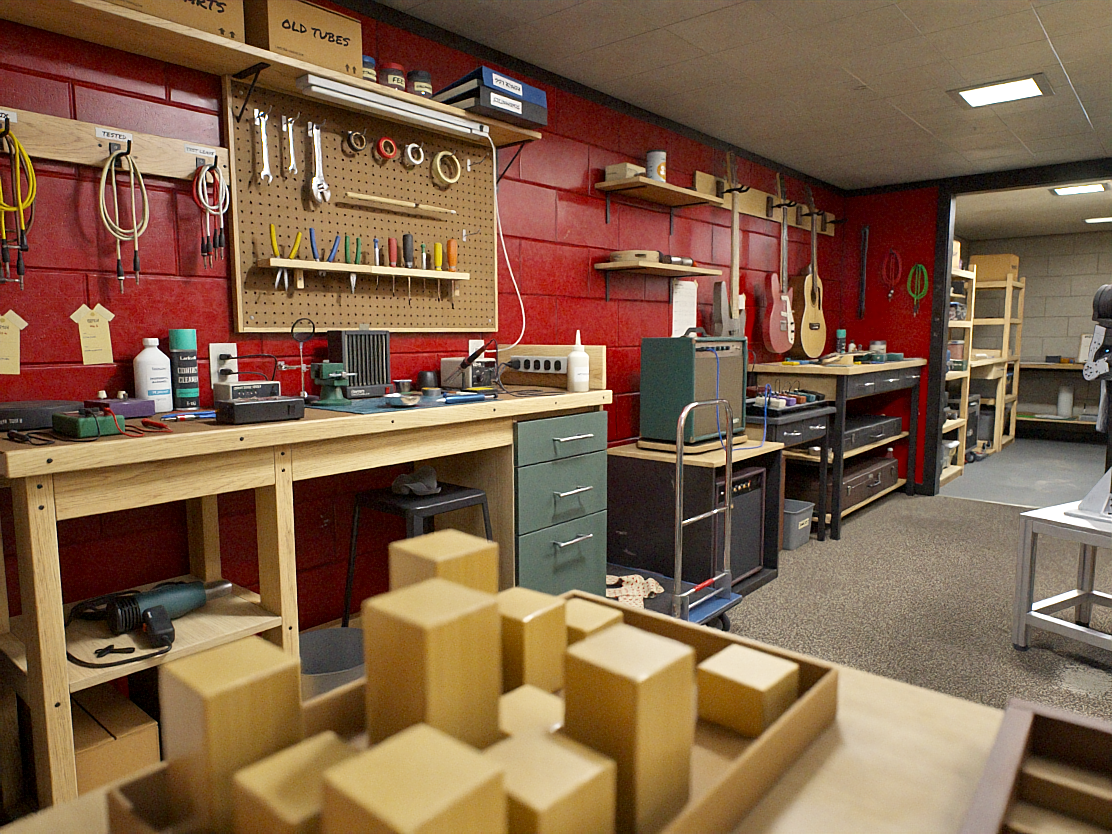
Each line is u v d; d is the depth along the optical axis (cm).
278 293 197.7
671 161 342.5
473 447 195.2
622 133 312.5
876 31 239.0
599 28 236.1
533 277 277.1
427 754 24.7
